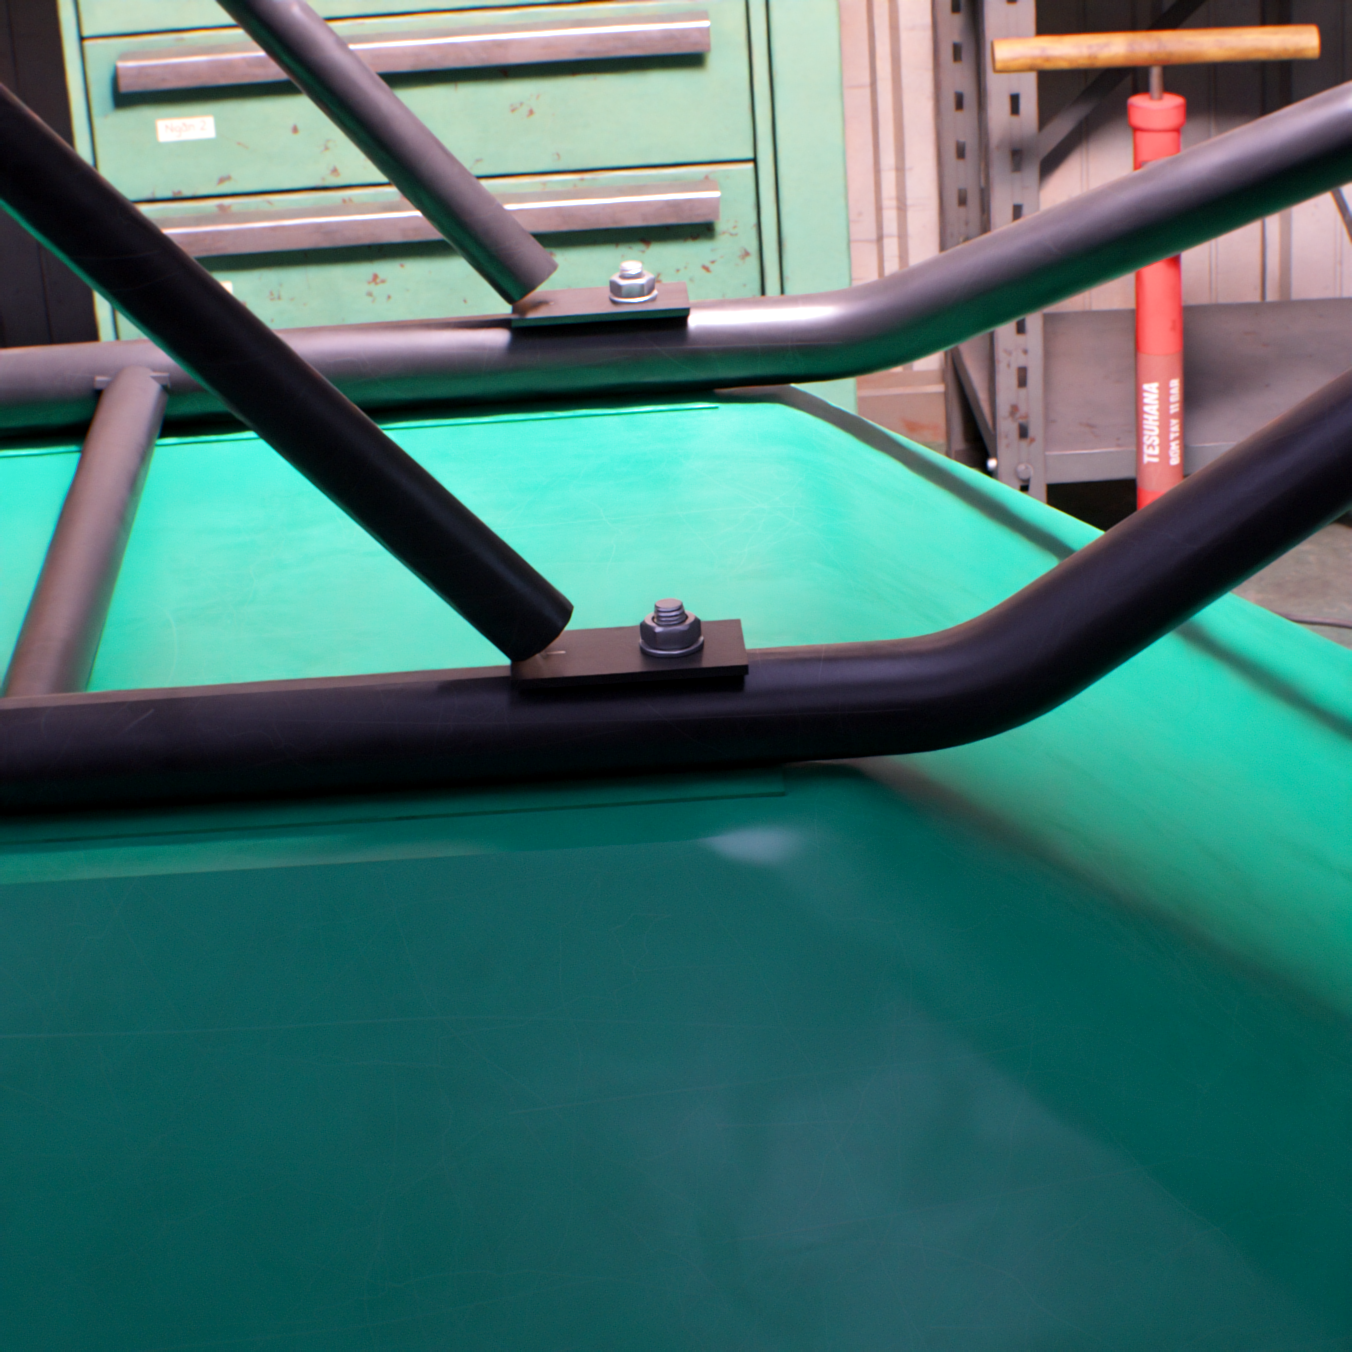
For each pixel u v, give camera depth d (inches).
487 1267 32.45
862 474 43.32
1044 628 33.53
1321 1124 33.52
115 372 43.83
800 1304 32.50
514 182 96.57
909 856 33.37
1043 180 128.52
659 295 44.35
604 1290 32.46
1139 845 36.53
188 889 32.65
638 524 40.56
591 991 32.66
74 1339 32.29
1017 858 34.21
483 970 32.65
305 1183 32.46
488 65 94.96
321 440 31.67
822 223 97.48
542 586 33.07
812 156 96.56
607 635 33.95
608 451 42.97
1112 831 36.44
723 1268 32.51
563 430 43.78
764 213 97.41
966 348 122.90
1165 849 36.89
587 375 44.14
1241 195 41.94
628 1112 32.59
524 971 32.66
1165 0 125.56
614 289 44.15
